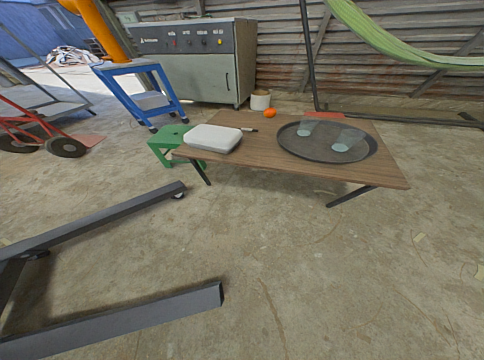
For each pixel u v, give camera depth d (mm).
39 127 1378
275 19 1156
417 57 816
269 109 622
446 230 587
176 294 381
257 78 1601
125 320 336
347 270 501
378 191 734
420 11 952
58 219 674
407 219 624
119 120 1438
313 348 381
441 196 702
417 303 436
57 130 912
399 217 632
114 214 541
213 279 494
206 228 622
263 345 387
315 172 401
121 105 1743
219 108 1584
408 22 1008
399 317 417
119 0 1308
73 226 507
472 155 908
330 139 509
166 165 884
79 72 3392
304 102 1636
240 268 514
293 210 671
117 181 838
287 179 810
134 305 370
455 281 471
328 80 1441
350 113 1297
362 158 424
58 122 1447
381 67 1265
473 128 1135
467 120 1122
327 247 555
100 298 467
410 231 588
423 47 1100
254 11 1159
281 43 1280
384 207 668
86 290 482
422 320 411
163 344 394
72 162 978
